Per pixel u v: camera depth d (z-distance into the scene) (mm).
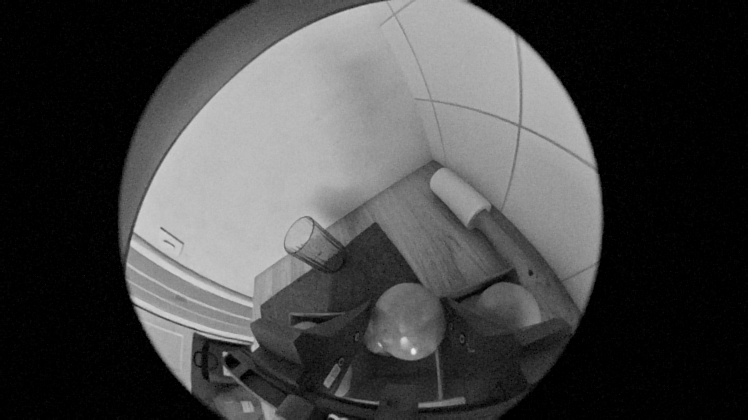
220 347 794
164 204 166
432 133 257
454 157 241
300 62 140
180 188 173
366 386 109
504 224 176
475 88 102
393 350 78
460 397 51
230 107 144
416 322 77
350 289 245
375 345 131
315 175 278
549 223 93
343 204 342
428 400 62
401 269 225
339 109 211
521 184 121
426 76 152
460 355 54
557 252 86
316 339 52
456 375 88
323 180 290
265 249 354
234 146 187
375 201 338
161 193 151
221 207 241
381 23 111
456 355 58
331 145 250
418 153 309
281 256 388
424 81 165
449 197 210
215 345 764
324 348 55
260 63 119
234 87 127
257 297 349
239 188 236
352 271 264
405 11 71
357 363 125
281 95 167
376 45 144
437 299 90
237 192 239
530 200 115
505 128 102
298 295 286
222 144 174
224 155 187
